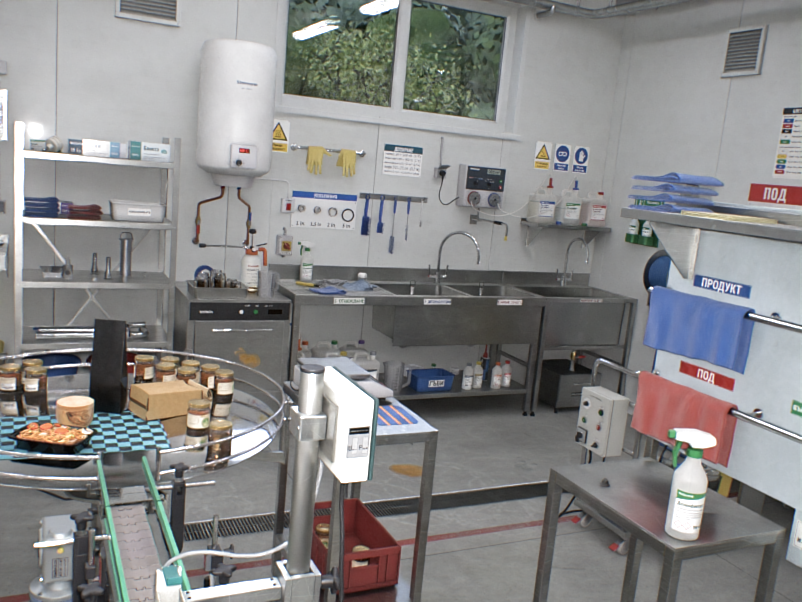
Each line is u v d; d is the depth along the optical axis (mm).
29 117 4299
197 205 4741
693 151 5269
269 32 4769
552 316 5468
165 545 1728
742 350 2016
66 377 2661
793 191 4565
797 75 4555
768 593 1970
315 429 1182
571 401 5651
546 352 6201
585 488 2087
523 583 3223
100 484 1726
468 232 5667
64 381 2616
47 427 2069
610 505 1990
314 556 2663
